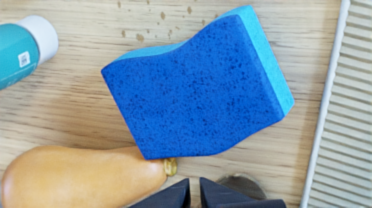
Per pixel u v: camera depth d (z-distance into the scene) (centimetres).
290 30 37.7
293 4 37.0
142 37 41.9
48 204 42.8
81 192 43.0
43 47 43.4
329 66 37.2
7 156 51.3
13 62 40.5
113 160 43.3
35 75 46.9
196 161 44.0
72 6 43.2
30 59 41.9
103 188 42.9
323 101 38.1
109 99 45.0
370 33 35.5
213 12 39.2
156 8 40.7
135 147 43.9
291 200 42.1
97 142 46.9
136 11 41.4
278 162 41.4
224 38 36.5
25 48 41.4
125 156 43.2
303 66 38.2
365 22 35.4
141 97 40.3
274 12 37.6
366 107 37.2
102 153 44.1
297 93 39.0
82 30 43.6
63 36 44.5
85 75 45.0
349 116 37.8
